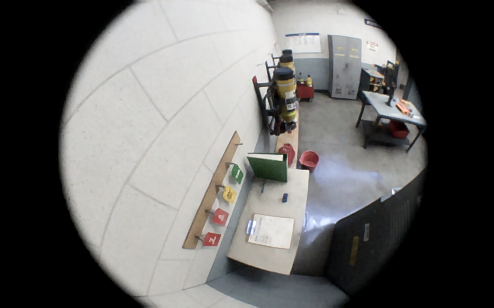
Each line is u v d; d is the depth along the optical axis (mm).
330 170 1745
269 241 685
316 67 2659
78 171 104
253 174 1074
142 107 257
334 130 2194
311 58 2514
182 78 364
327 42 1951
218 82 552
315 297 368
